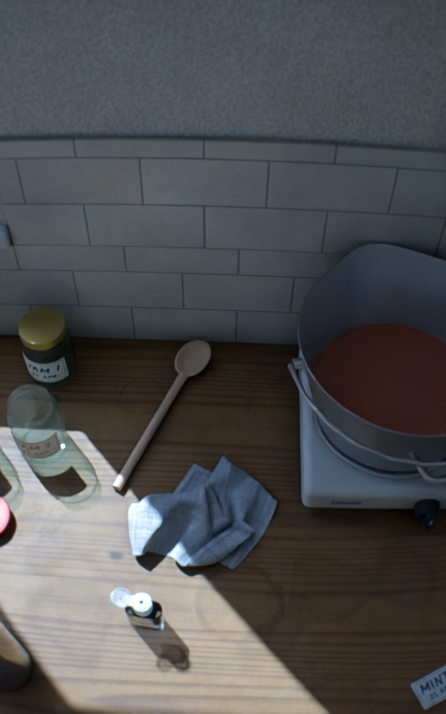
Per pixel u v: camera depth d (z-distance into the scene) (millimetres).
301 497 975
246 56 764
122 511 986
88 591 919
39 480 1010
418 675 858
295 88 795
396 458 806
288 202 922
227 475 1003
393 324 1032
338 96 801
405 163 863
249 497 991
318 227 954
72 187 910
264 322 1112
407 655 874
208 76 787
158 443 1048
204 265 1018
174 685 851
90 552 951
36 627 888
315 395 891
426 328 1021
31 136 855
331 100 806
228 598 919
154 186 907
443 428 936
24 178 899
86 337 1154
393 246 966
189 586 927
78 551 951
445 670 858
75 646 876
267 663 869
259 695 845
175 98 811
